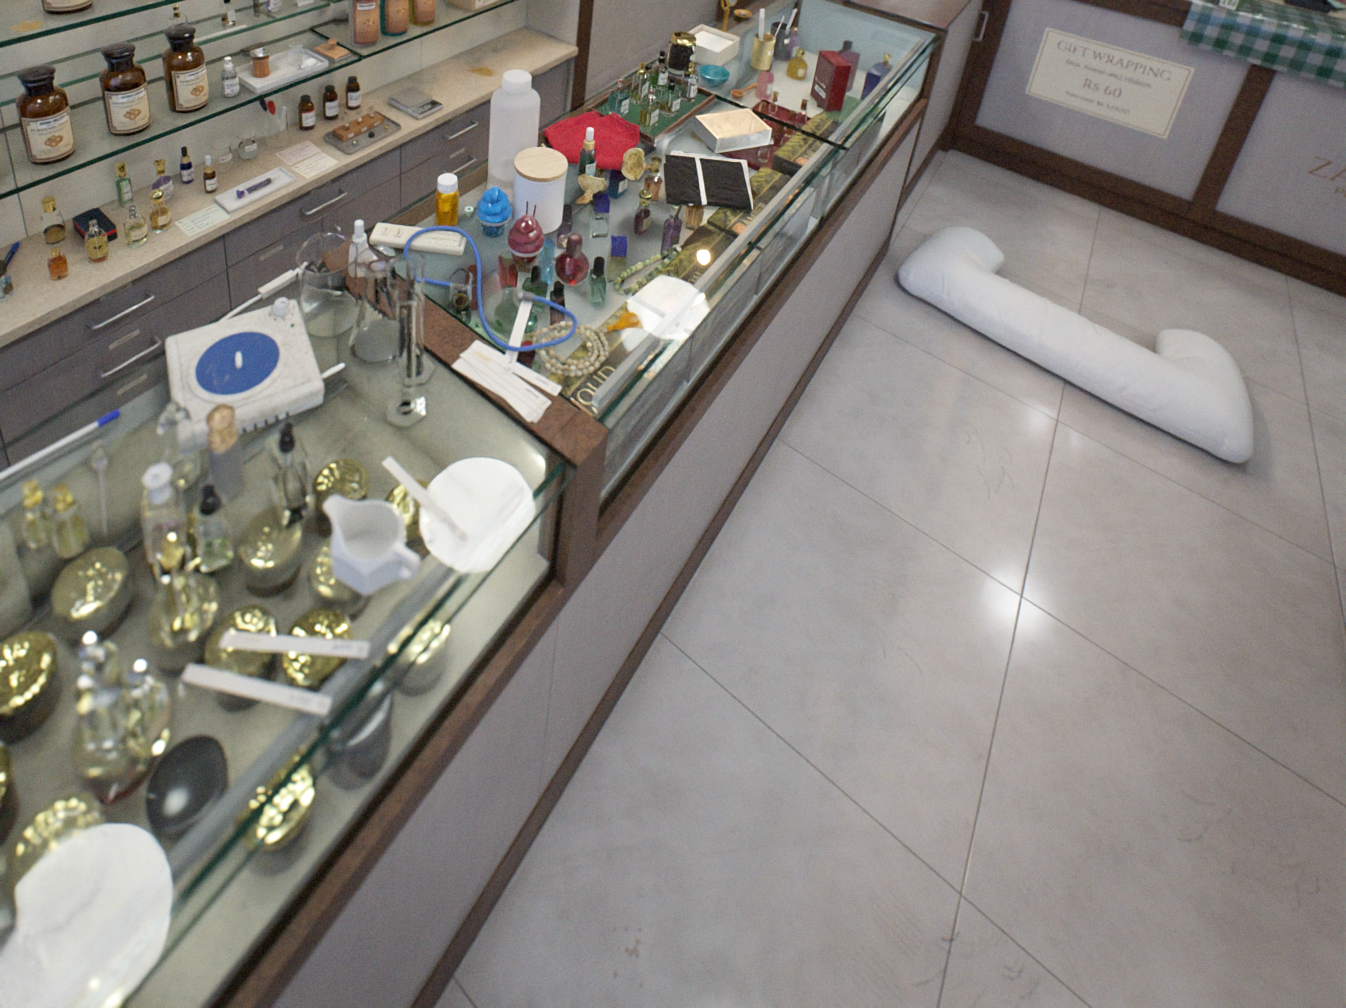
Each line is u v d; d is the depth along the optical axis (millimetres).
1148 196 3084
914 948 1238
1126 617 1729
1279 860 1372
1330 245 2787
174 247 1821
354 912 857
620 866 1297
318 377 1046
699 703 1515
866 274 2566
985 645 1653
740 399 1646
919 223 3006
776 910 1264
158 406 1045
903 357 2373
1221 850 1378
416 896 986
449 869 1052
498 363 1140
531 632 1035
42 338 1664
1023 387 2304
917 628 1672
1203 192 2967
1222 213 2953
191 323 1963
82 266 1742
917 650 1633
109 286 1713
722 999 1173
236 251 2013
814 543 1824
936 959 1229
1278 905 1319
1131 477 2055
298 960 775
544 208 1391
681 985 1183
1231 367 2259
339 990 882
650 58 4152
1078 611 1732
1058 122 3236
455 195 1393
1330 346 2570
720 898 1272
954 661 1620
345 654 790
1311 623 1750
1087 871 1338
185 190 2017
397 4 2240
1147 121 3039
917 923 1264
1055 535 1890
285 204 2100
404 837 907
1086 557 1846
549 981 1175
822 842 1345
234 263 2019
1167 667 1642
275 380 1031
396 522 872
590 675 1329
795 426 2115
